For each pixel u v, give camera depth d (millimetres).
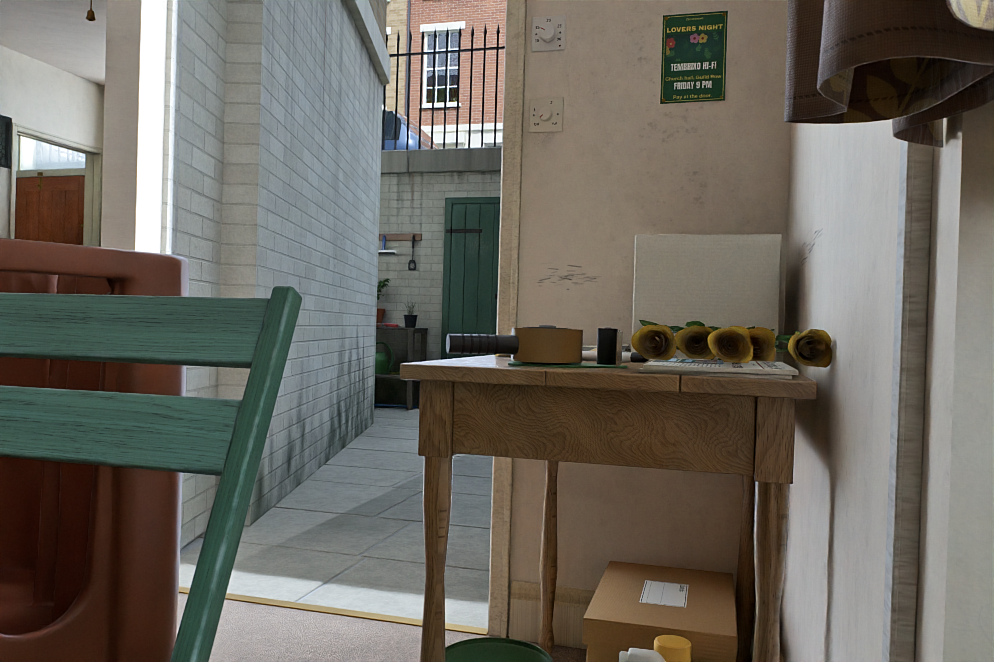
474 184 7560
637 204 1959
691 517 1927
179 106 2599
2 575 1594
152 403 659
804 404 1339
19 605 1434
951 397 479
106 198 2353
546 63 2019
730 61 1899
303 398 3891
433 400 1141
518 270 2032
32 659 1014
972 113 473
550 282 2019
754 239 1478
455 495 3731
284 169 3415
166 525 1106
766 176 1878
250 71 3035
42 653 1022
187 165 2687
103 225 2354
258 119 3037
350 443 5236
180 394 1128
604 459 1088
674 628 1474
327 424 4493
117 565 1062
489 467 4497
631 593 1663
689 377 1023
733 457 1042
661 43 1942
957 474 475
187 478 2770
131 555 1063
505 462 2031
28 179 6808
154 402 659
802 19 440
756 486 1038
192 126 2720
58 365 1443
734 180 1897
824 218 1144
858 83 455
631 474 1966
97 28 4989
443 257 7647
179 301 698
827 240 1102
